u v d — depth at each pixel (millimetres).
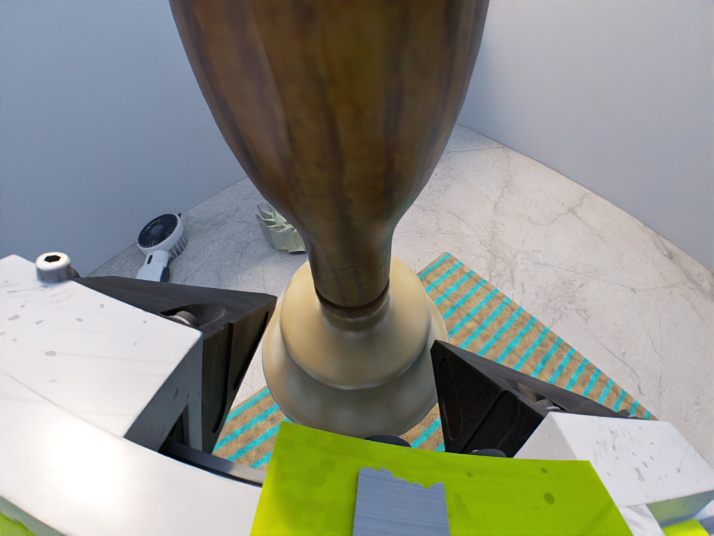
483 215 465
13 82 236
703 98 259
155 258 419
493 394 66
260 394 315
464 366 84
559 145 496
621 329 323
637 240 410
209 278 429
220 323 54
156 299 53
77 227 405
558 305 356
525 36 420
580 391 283
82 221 407
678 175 342
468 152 581
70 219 390
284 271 426
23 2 193
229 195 553
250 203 530
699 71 246
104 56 303
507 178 522
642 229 424
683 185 342
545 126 497
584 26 337
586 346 317
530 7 380
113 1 267
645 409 255
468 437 69
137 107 379
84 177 376
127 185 435
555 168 529
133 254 479
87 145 355
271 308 99
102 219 432
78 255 428
